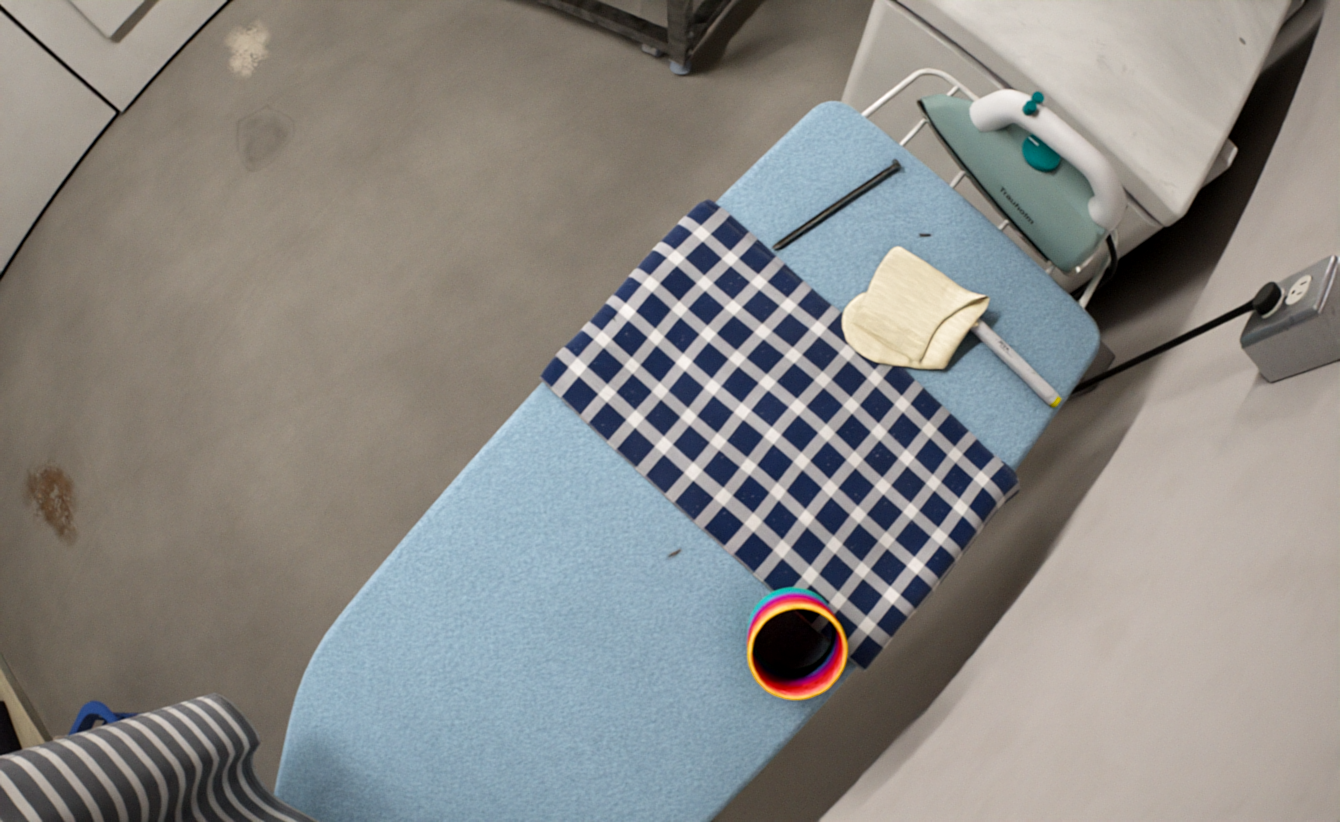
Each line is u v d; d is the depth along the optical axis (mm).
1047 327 715
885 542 687
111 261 1645
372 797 657
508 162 1664
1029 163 676
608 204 1650
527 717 669
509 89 1689
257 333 1616
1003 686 645
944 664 812
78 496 1566
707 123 1676
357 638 676
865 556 685
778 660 676
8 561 1541
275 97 1697
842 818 711
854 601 680
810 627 680
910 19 863
